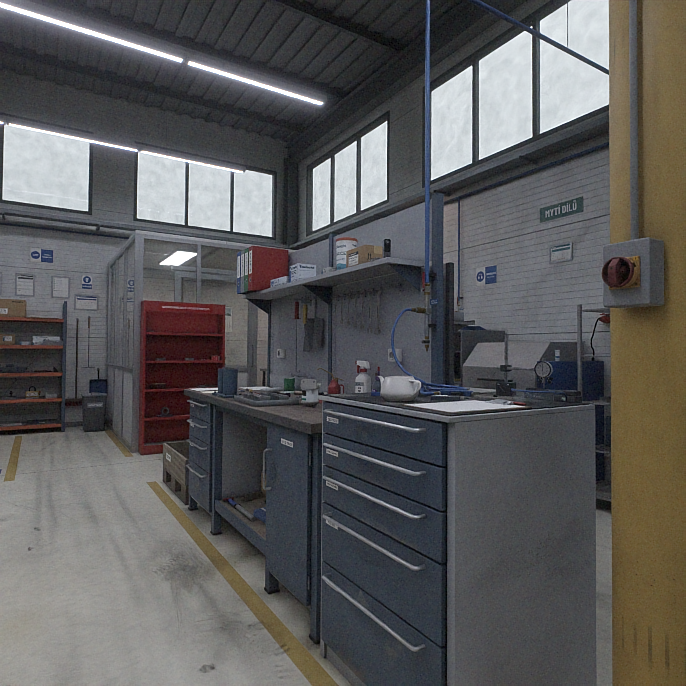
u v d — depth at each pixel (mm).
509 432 1424
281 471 2235
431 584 1355
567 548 1557
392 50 6386
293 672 1795
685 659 1028
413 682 1411
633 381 1104
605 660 1878
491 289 5296
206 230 8597
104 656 1880
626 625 1112
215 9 5795
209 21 6007
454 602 1302
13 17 5961
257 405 2530
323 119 8276
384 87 6834
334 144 8205
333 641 1788
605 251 1101
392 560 1504
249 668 1815
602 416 4165
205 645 1955
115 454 5505
